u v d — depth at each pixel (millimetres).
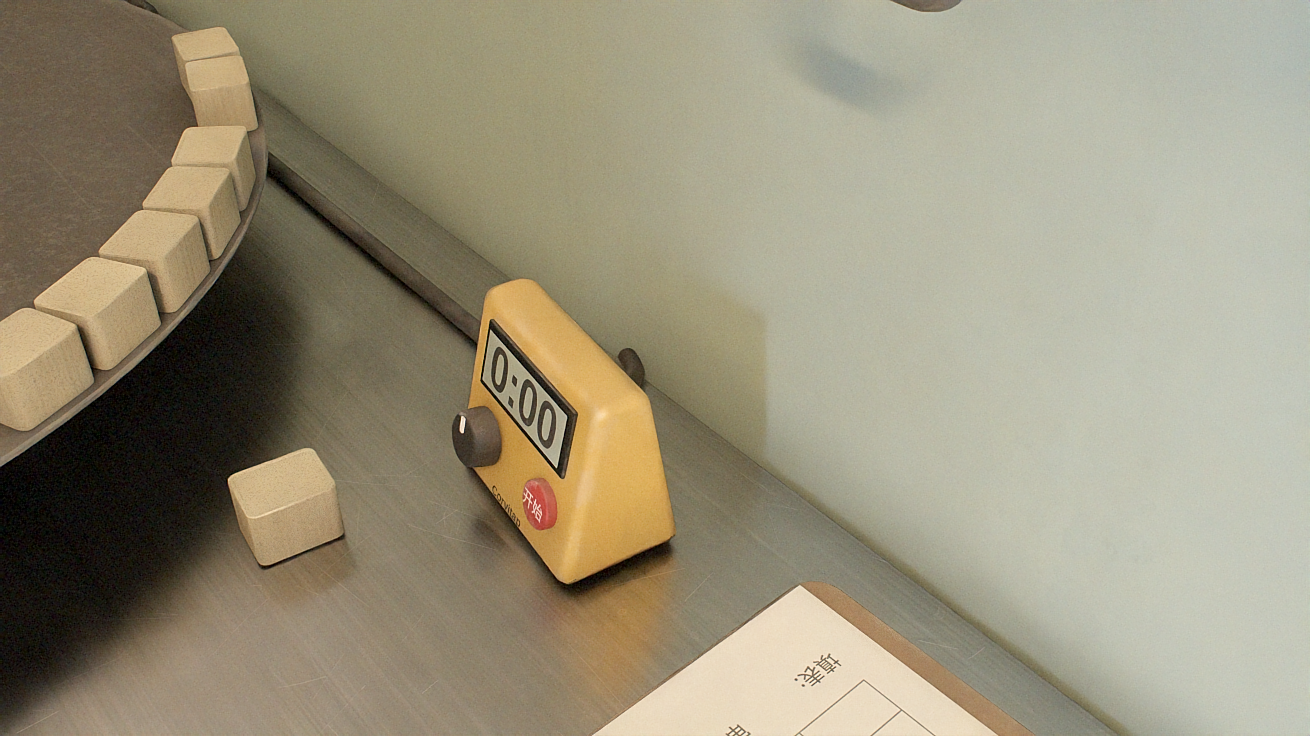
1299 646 340
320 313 575
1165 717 388
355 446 504
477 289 591
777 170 428
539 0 498
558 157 532
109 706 405
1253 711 361
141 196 547
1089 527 382
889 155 386
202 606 438
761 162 433
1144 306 336
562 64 503
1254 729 363
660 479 438
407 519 472
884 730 396
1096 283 345
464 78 568
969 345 391
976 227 370
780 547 463
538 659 421
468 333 557
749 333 477
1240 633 354
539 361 432
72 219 531
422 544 462
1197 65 298
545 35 504
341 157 688
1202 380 331
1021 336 373
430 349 554
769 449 496
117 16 698
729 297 478
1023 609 419
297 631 430
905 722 398
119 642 426
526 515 446
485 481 479
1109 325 347
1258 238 303
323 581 448
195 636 428
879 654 419
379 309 577
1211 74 296
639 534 447
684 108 454
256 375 539
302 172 675
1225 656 361
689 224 479
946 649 426
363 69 644
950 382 404
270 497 446
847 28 379
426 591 444
